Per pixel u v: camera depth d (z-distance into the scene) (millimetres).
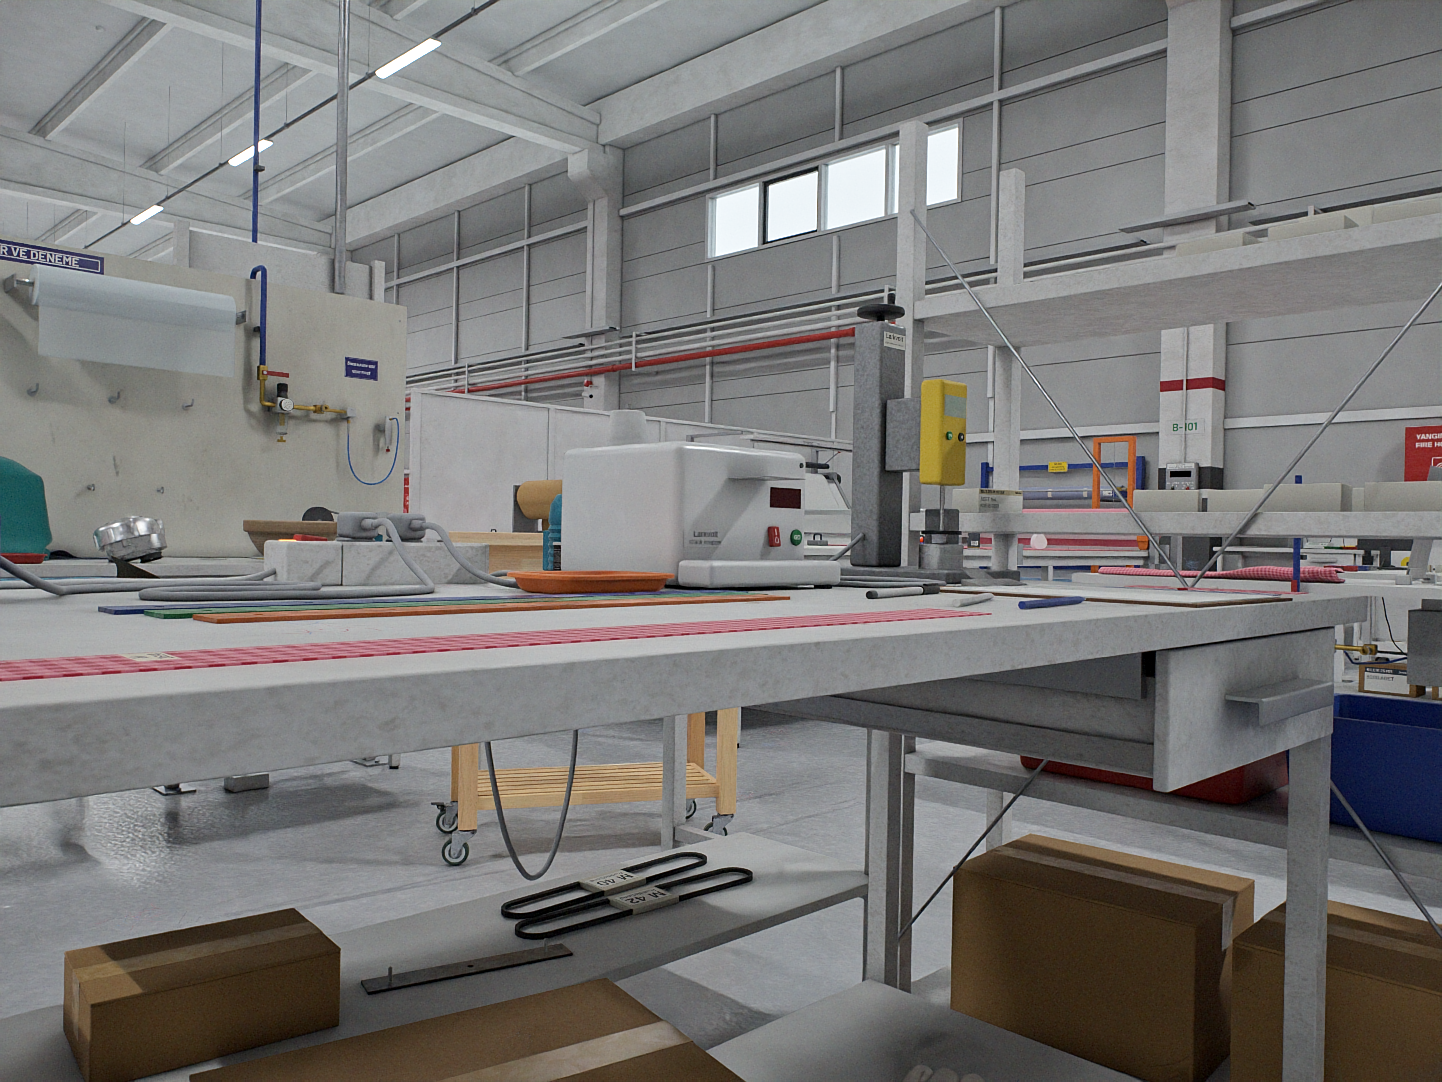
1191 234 10197
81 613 658
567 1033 970
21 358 3278
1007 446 2029
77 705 332
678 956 1681
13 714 321
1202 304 1651
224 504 3700
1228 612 975
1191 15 10220
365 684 398
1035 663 737
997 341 1988
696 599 878
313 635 550
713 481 1119
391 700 405
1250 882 1706
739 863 2119
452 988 1513
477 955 1633
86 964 1324
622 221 16623
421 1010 1442
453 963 1590
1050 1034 1649
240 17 12757
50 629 555
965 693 1083
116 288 3322
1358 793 1374
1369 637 6239
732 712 3162
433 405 8492
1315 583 3248
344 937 1695
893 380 1538
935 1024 1543
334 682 390
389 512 4126
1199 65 10162
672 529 1090
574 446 9455
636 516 1128
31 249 3291
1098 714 984
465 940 1692
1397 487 1374
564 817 1339
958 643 671
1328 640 1211
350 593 846
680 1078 893
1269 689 1048
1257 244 1421
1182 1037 1522
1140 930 1562
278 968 1343
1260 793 1541
